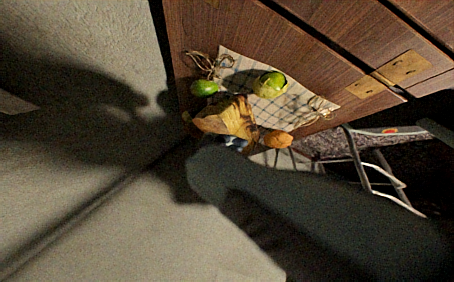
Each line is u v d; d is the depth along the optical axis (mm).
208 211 606
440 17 91
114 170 389
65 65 146
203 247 515
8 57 114
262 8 121
